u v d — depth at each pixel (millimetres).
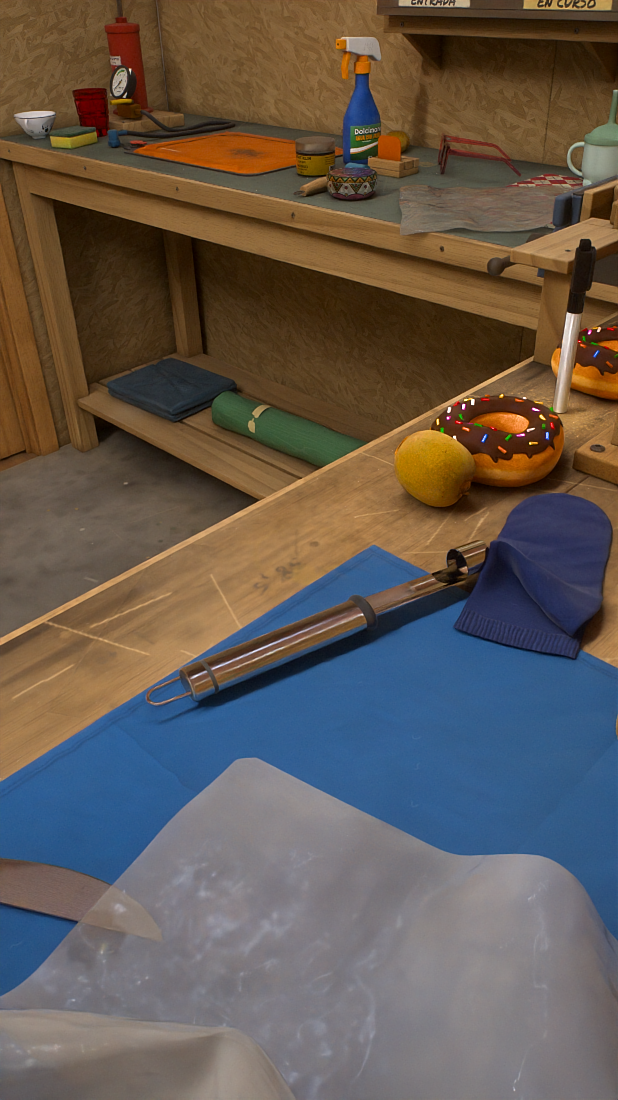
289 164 1741
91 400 2477
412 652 468
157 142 2011
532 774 397
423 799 387
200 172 1720
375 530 570
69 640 484
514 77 1684
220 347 2731
